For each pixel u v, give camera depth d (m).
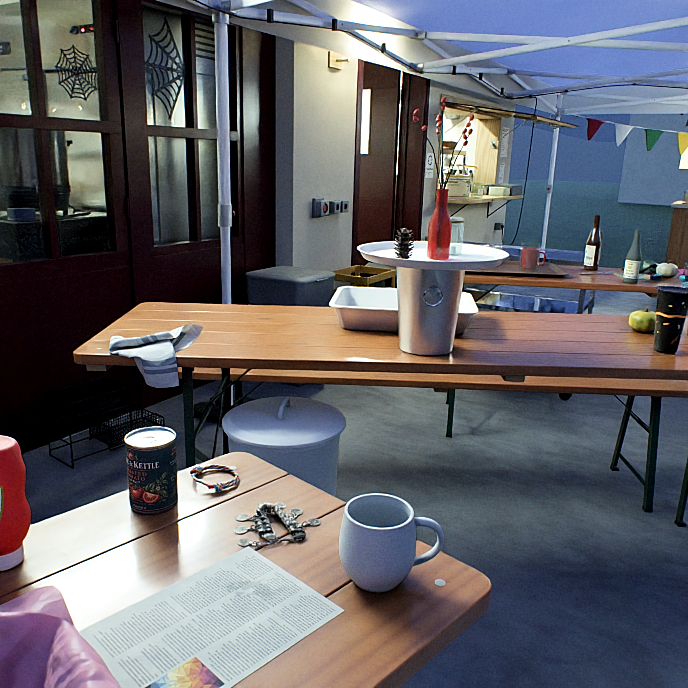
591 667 1.672
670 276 2.930
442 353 1.651
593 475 2.715
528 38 3.913
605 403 3.549
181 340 1.713
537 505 2.462
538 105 6.921
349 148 4.273
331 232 4.258
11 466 0.721
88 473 2.604
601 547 2.202
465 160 6.635
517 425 3.213
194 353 1.608
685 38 5.920
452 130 7.132
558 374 1.597
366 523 0.789
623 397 3.650
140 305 2.100
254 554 0.801
